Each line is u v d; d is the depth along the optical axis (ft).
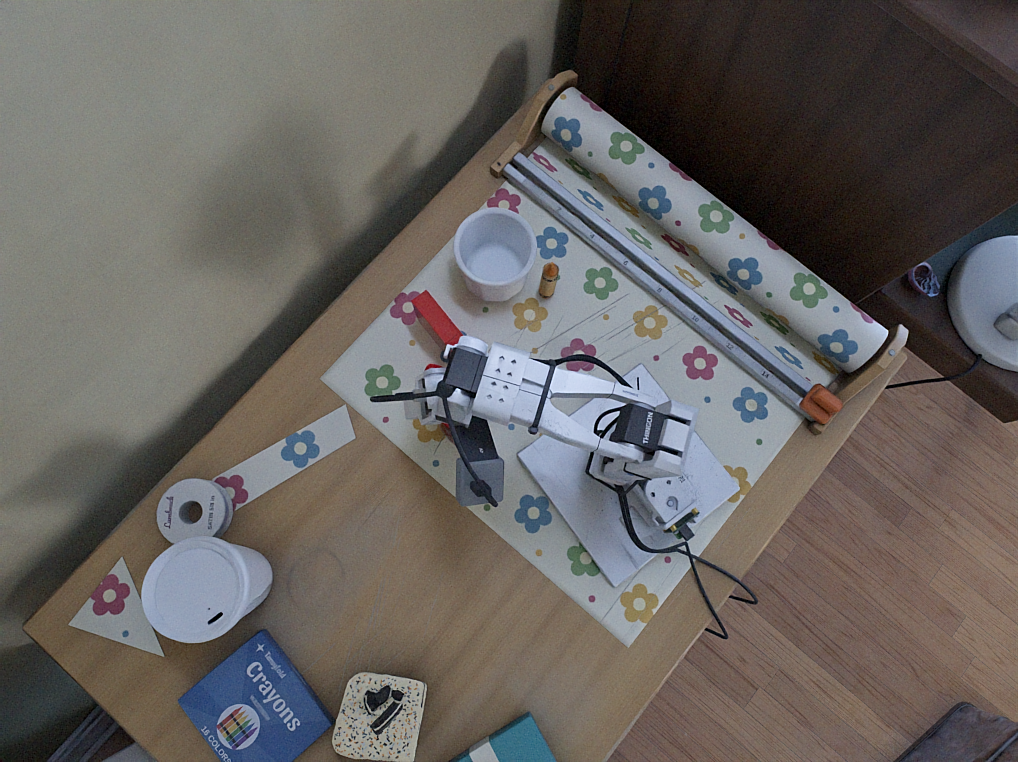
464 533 2.487
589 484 2.502
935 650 4.886
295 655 2.384
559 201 2.754
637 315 2.673
